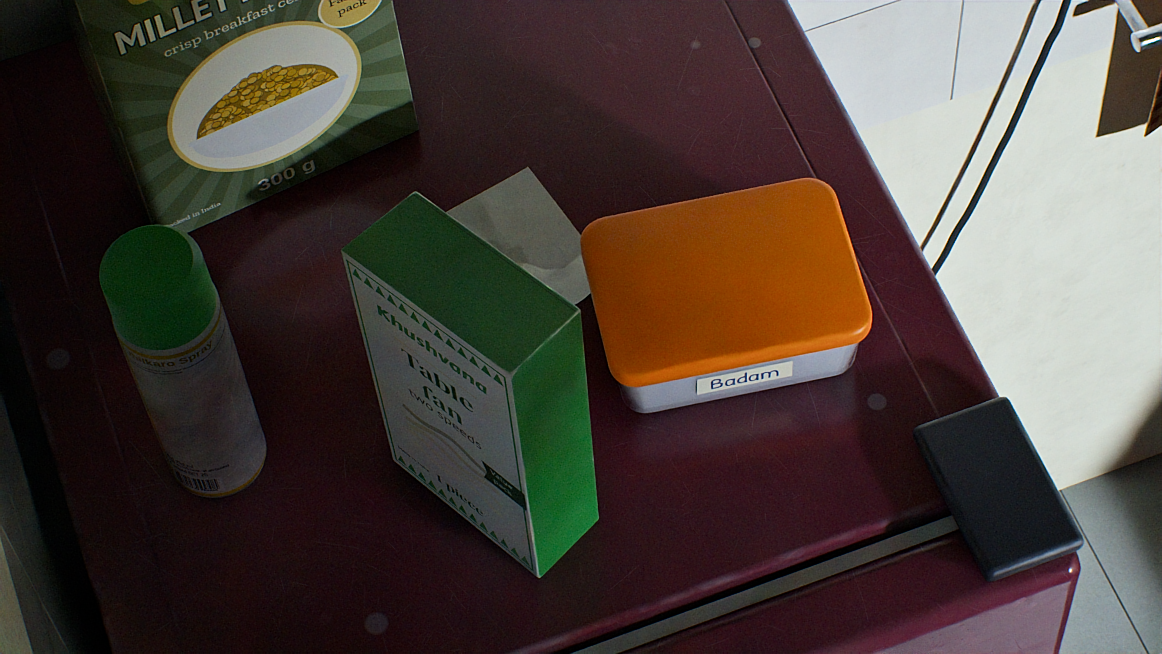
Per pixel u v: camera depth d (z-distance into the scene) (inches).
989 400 57.16
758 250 57.19
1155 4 83.92
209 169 59.56
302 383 58.75
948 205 89.73
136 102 56.46
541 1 64.19
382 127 61.49
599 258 57.30
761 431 57.49
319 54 58.24
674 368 55.76
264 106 58.74
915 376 58.03
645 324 56.34
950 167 87.68
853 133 61.62
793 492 56.65
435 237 50.05
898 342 58.52
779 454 57.16
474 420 51.56
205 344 52.25
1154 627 109.83
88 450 58.11
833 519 56.25
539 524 53.90
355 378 58.75
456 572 56.05
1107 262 97.51
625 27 63.63
